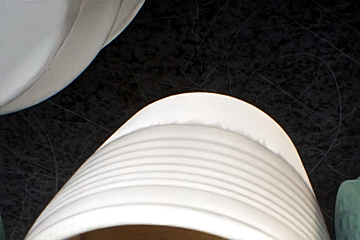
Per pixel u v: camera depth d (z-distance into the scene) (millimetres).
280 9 187
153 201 77
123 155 92
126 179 83
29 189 232
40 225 85
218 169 86
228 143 96
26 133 214
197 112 109
